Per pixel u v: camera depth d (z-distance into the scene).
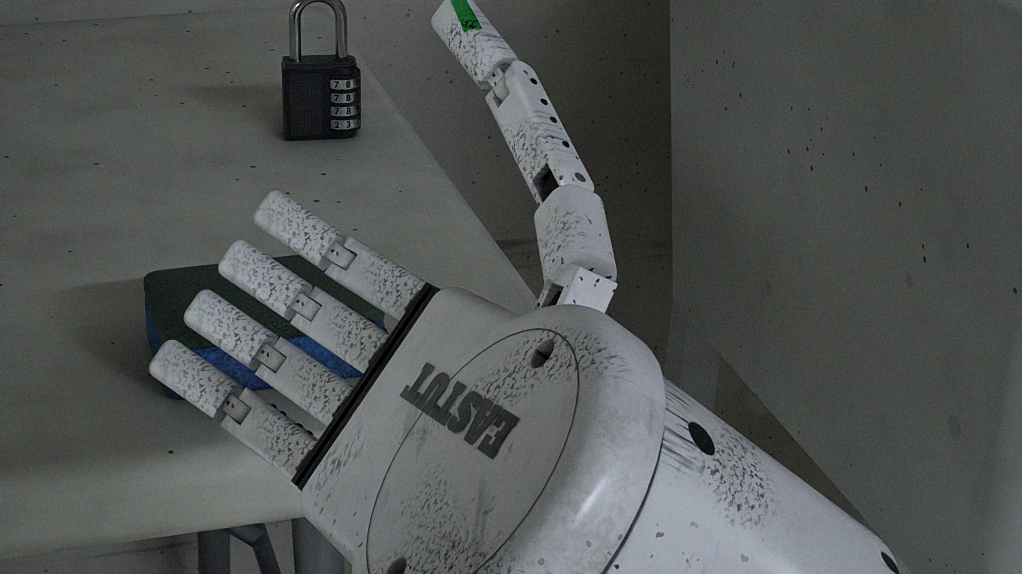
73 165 0.968
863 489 1.023
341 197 0.937
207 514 0.706
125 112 1.045
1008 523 0.880
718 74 1.134
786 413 1.115
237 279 0.580
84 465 0.690
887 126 0.925
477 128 1.359
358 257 0.571
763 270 1.114
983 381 0.870
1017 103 0.801
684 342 1.307
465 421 0.374
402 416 0.399
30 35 1.174
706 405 1.336
